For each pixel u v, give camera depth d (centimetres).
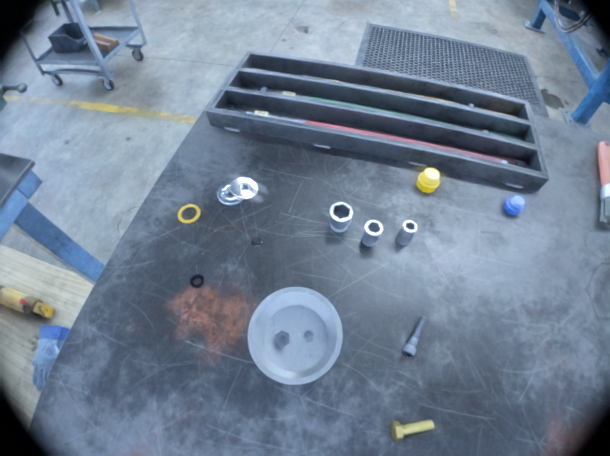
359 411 34.1
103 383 34.7
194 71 221.5
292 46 240.5
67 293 112.8
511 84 222.0
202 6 284.2
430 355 37.4
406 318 39.9
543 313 40.1
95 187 163.5
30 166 54.1
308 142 56.1
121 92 209.4
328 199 49.8
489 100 61.2
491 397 34.7
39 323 105.9
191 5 286.4
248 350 37.5
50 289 113.3
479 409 34.0
